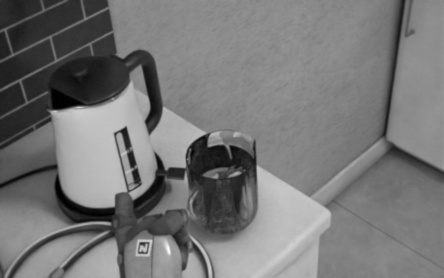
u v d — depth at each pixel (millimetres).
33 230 1055
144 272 723
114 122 964
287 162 1999
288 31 1704
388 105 2342
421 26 2056
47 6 1140
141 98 1297
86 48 1242
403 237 2179
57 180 1106
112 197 1028
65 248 1024
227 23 1516
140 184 1044
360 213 2265
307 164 2097
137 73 1379
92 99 936
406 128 2310
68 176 1022
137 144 1014
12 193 1119
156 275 717
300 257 1085
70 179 1023
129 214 793
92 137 964
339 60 1956
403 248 2145
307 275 1138
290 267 1074
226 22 1512
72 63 1000
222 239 1023
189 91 1525
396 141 2375
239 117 1714
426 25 2041
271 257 993
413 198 2305
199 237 1028
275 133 1877
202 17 1447
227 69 1591
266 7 1594
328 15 1807
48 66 1197
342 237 2190
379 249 2146
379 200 2305
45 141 1215
